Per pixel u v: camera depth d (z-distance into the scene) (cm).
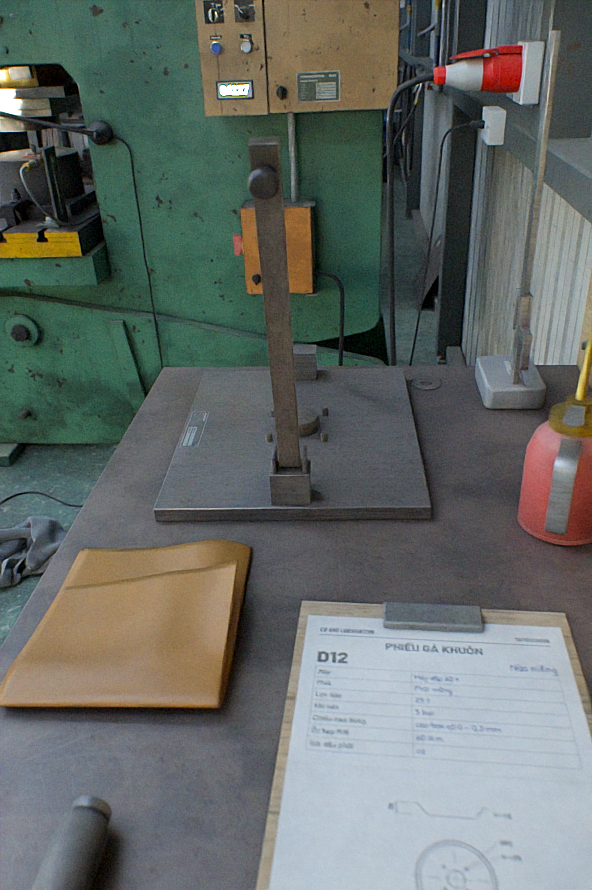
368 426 87.3
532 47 131.9
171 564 67.9
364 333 281.3
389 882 42.1
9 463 253.7
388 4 174.0
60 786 48.9
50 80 220.1
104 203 219.3
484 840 44.0
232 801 47.4
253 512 73.7
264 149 50.2
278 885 42.2
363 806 46.3
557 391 96.9
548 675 54.9
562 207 156.8
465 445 85.7
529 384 85.1
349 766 48.8
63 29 196.8
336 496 74.7
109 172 214.7
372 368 105.9
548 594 63.1
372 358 235.3
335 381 98.8
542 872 42.2
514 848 43.5
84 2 193.3
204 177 213.2
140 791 48.3
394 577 65.8
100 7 193.5
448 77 137.9
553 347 163.3
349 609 62.0
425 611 60.3
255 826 45.8
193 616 59.2
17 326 232.9
